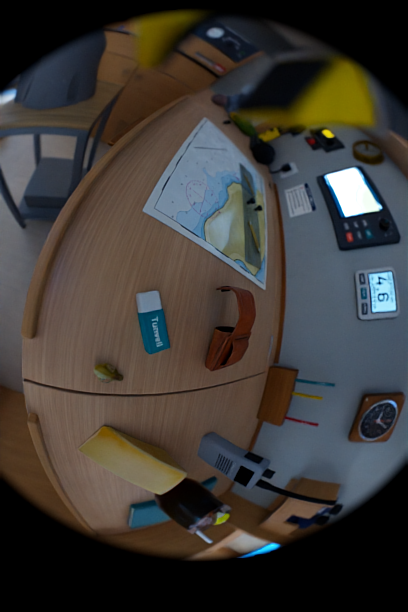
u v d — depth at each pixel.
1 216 0.345
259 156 0.411
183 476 0.094
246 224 0.308
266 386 0.325
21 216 0.387
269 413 0.284
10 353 0.368
